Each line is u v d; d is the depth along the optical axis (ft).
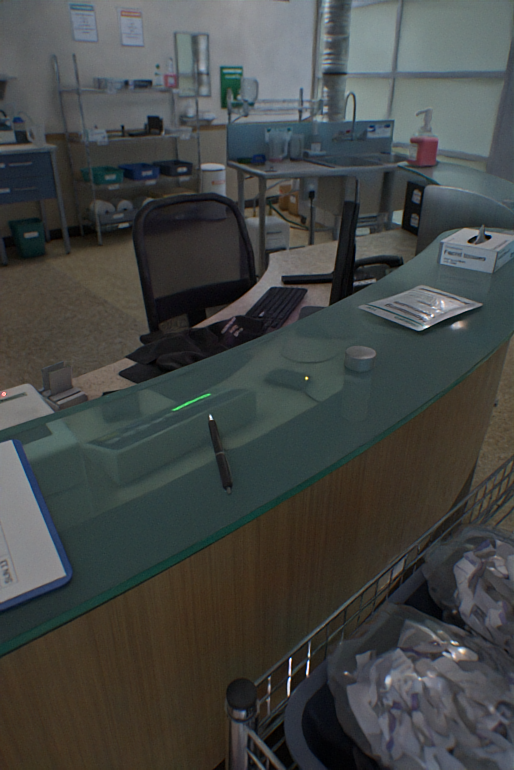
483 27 13.940
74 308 12.469
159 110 18.155
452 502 4.022
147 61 17.304
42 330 11.391
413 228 8.476
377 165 11.282
